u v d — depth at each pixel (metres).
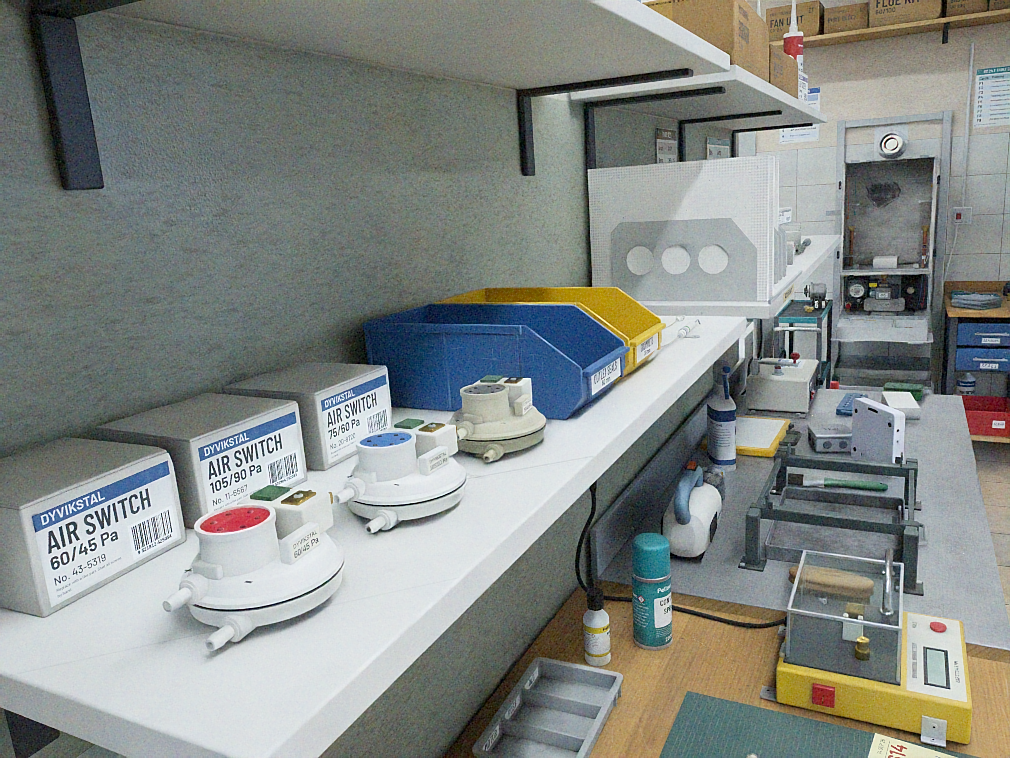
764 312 1.085
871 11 3.839
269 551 0.341
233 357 0.593
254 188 0.604
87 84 0.479
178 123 0.539
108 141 0.493
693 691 0.968
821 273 4.433
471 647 0.950
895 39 4.022
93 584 0.381
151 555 0.412
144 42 0.513
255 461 0.475
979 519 1.401
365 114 0.722
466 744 0.902
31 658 0.328
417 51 0.682
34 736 0.456
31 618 0.361
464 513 0.446
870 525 1.220
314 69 0.659
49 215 0.461
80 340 0.482
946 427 1.898
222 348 0.583
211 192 0.567
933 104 4.013
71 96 0.460
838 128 4.208
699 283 1.153
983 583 1.189
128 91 0.504
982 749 0.841
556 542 1.174
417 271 0.810
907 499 1.467
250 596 0.327
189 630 0.341
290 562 0.339
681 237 1.149
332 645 0.322
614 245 1.198
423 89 0.805
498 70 0.820
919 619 0.996
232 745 0.266
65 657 0.327
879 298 3.969
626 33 0.665
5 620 0.361
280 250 0.632
